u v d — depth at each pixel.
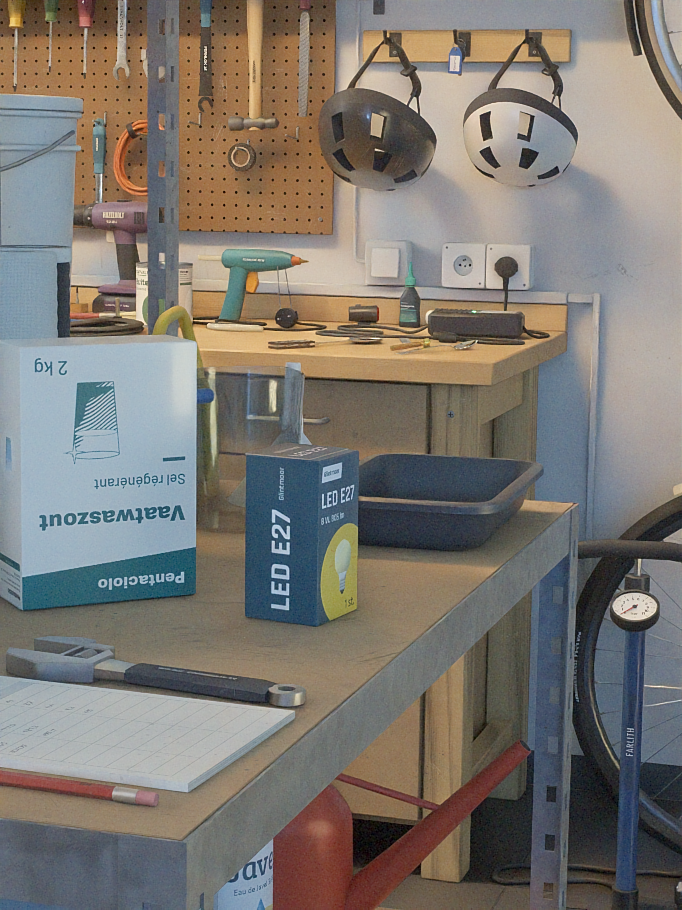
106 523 1.428
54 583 1.418
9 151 1.901
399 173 3.615
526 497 3.700
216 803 1.003
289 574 1.383
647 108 3.638
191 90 3.878
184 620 1.393
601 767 3.443
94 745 1.081
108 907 0.966
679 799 3.804
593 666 3.441
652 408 3.714
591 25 3.647
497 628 3.753
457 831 3.344
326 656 1.299
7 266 1.521
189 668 1.264
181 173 3.909
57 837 0.969
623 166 3.666
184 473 1.452
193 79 3.874
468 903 3.269
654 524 3.396
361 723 1.227
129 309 3.846
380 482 1.857
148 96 2.127
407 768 3.345
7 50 3.986
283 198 3.852
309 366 3.254
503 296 3.746
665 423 3.710
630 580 3.122
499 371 3.204
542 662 1.920
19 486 1.399
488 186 3.749
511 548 1.664
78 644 1.272
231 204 3.887
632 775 3.169
